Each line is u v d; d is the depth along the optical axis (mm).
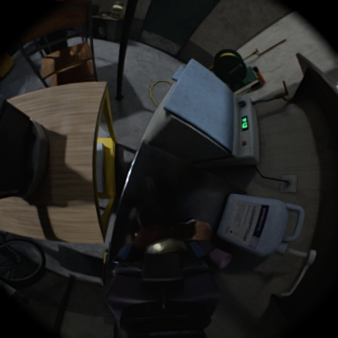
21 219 97
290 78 215
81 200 214
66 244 627
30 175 111
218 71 612
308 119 179
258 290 150
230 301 197
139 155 233
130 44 919
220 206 344
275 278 133
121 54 398
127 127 996
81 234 202
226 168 645
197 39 814
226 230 295
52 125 169
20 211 100
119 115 956
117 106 941
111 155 800
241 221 262
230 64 493
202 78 372
